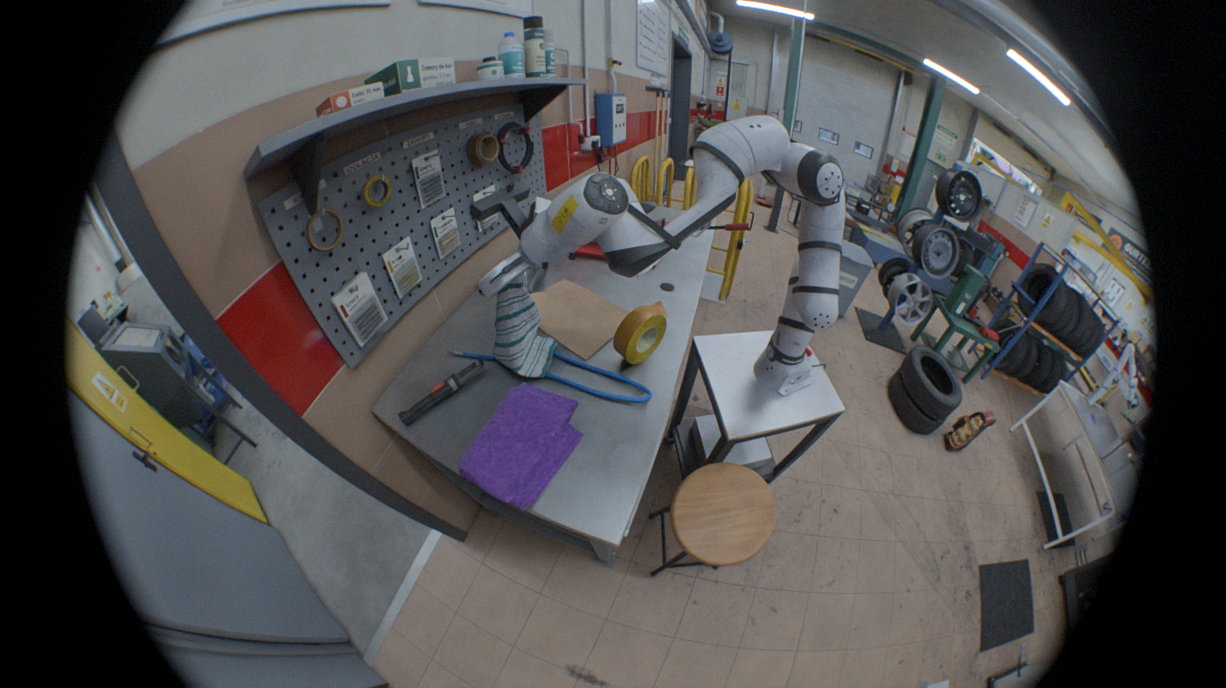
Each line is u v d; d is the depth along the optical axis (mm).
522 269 511
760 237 3280
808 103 4986
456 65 519
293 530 931
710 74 5600
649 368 744
